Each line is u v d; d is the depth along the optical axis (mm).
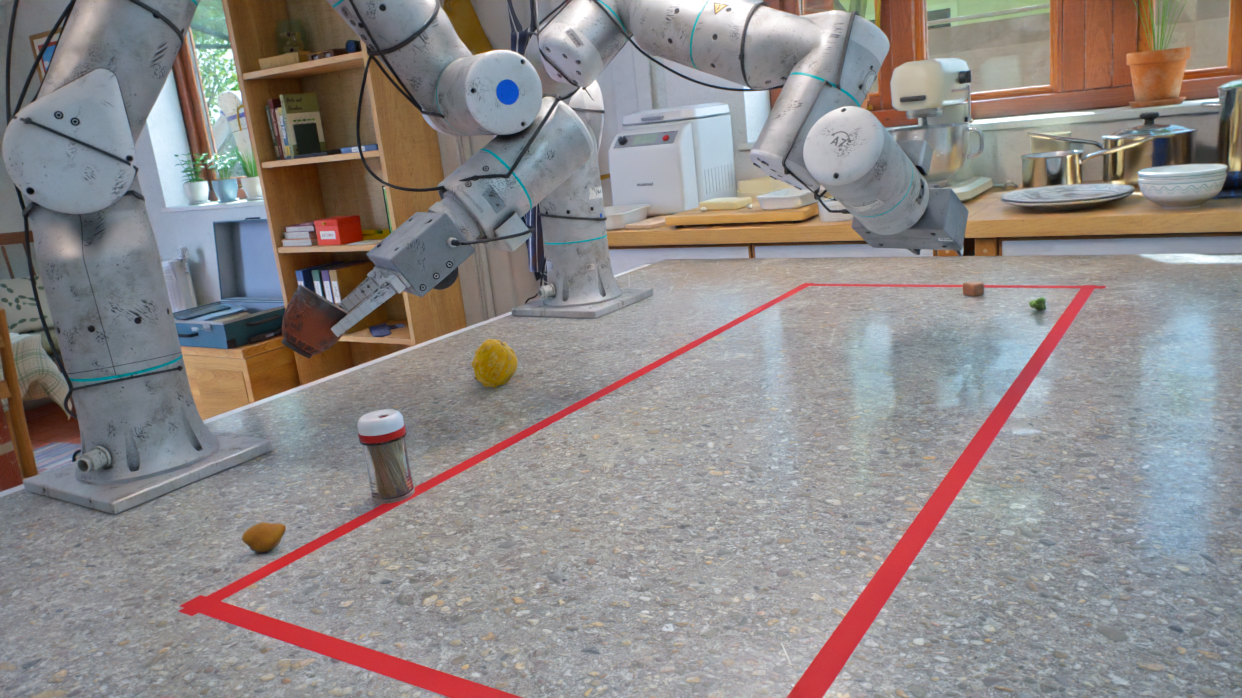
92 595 836
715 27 1244
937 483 869
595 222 1801
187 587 831
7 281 4833
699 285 1956
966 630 634
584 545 824
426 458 1093
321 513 964
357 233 3710
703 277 2041
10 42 1025
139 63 989
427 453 1110
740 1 1255
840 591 701
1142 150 2178
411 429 1208
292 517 962
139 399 1086
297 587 807
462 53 1240
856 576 720
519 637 688
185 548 915
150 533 963
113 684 687
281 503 1004
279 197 3831
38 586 868
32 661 733
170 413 1113
